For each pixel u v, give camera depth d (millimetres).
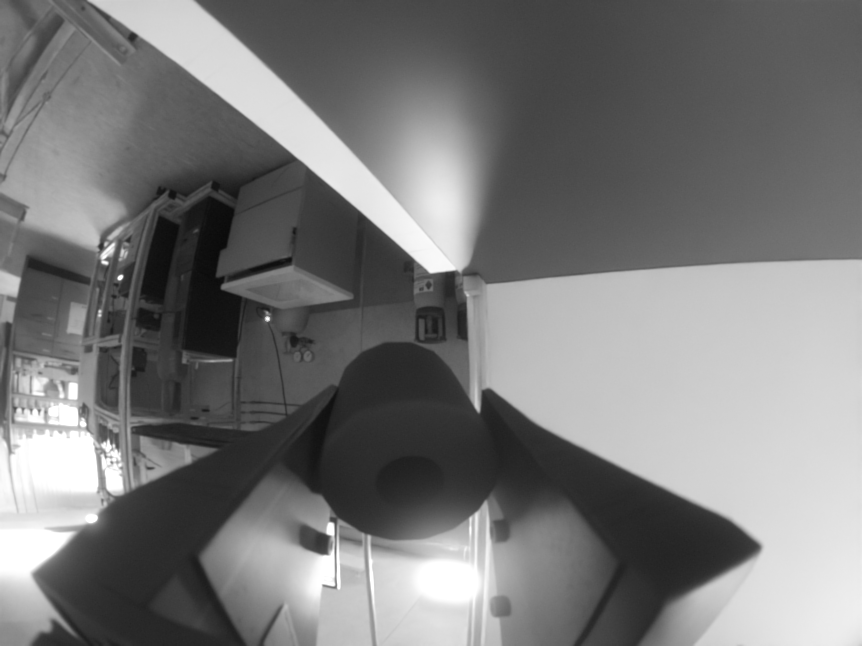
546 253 292
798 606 125
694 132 117
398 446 66
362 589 3026
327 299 1415
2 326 1267
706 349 277
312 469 67
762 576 178
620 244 263
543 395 338
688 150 132
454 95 122
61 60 353
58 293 1800
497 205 214
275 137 143
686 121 112
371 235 1795
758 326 252
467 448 68
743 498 223
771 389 234
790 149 96
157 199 1200
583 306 338
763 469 220
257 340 1965
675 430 276
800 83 54
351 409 67
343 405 73
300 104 124
